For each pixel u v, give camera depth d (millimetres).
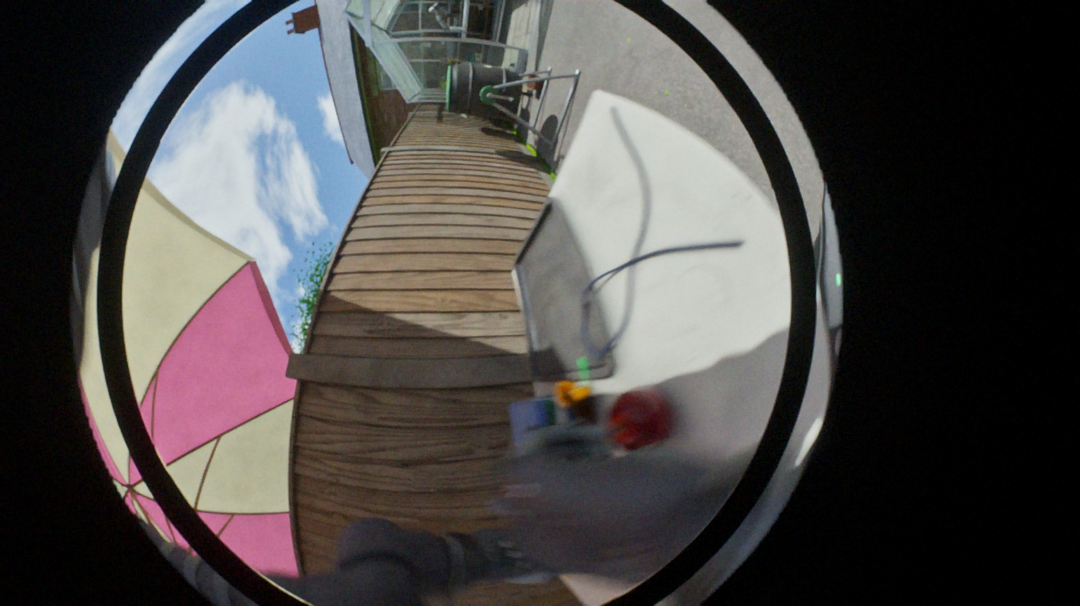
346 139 5796
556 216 373
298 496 346
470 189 1137
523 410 355
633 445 124
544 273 442
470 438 506
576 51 665
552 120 1221
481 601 213
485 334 667
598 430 96
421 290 748
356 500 380
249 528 385
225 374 637
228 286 661
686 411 111
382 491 409
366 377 559
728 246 77
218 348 610
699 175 91
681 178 112
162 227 246
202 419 460
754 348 53
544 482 58
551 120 1235
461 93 1011
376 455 454
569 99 928
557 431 118
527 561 97
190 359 456
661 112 389
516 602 203
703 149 76
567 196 330
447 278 778
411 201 1024
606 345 228
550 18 676
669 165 122
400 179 1150
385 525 116
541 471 64
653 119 118
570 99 927
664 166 128
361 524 111
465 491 428
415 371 583
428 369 590
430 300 723
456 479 440
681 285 134
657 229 157
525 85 1447
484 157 1435
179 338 410
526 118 1663
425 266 795
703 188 91
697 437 89
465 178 1200
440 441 496
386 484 415
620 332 210
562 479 54
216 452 476
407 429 509
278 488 734
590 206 271
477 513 389
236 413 677
